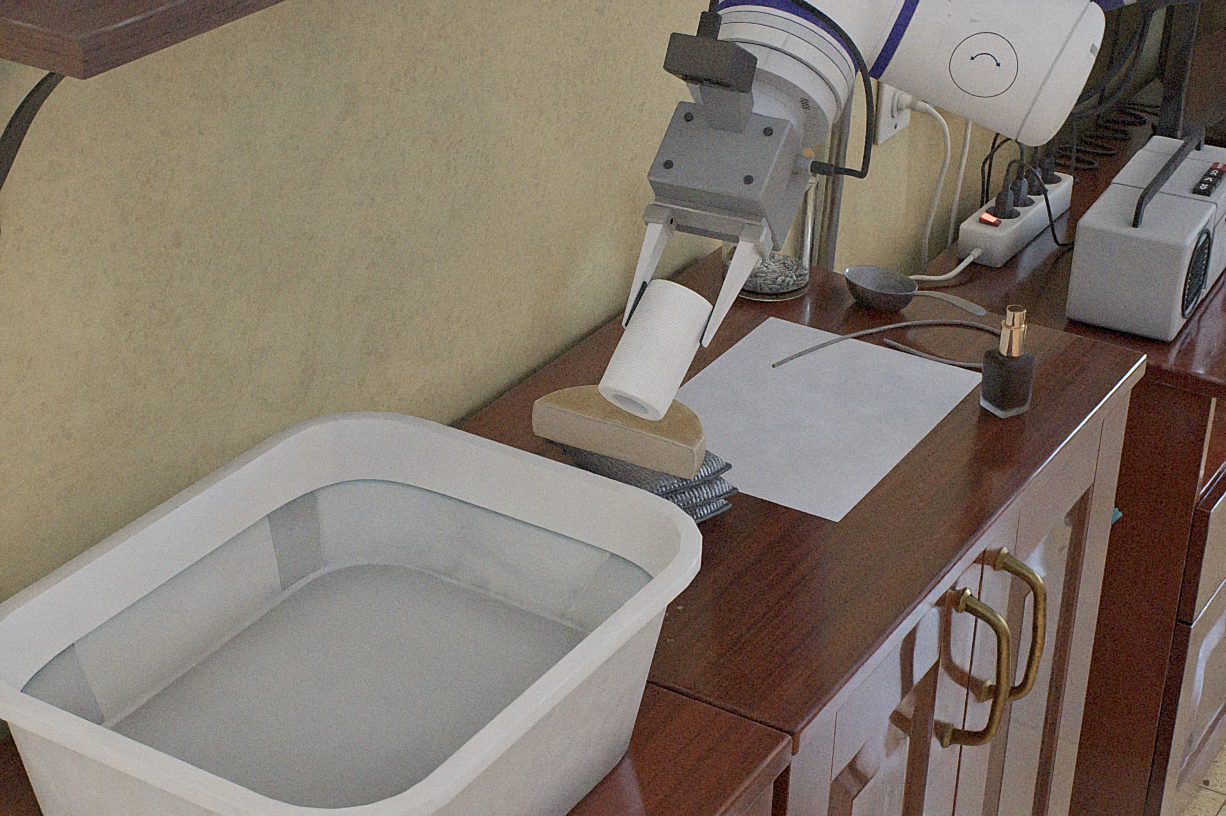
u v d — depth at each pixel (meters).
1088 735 2.665
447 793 1.203
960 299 2.038
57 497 1.486
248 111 1.551
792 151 1.403
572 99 1.922
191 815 1.235
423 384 1.837
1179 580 2.521
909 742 1.763
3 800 1.420
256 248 1.599
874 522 1.751
